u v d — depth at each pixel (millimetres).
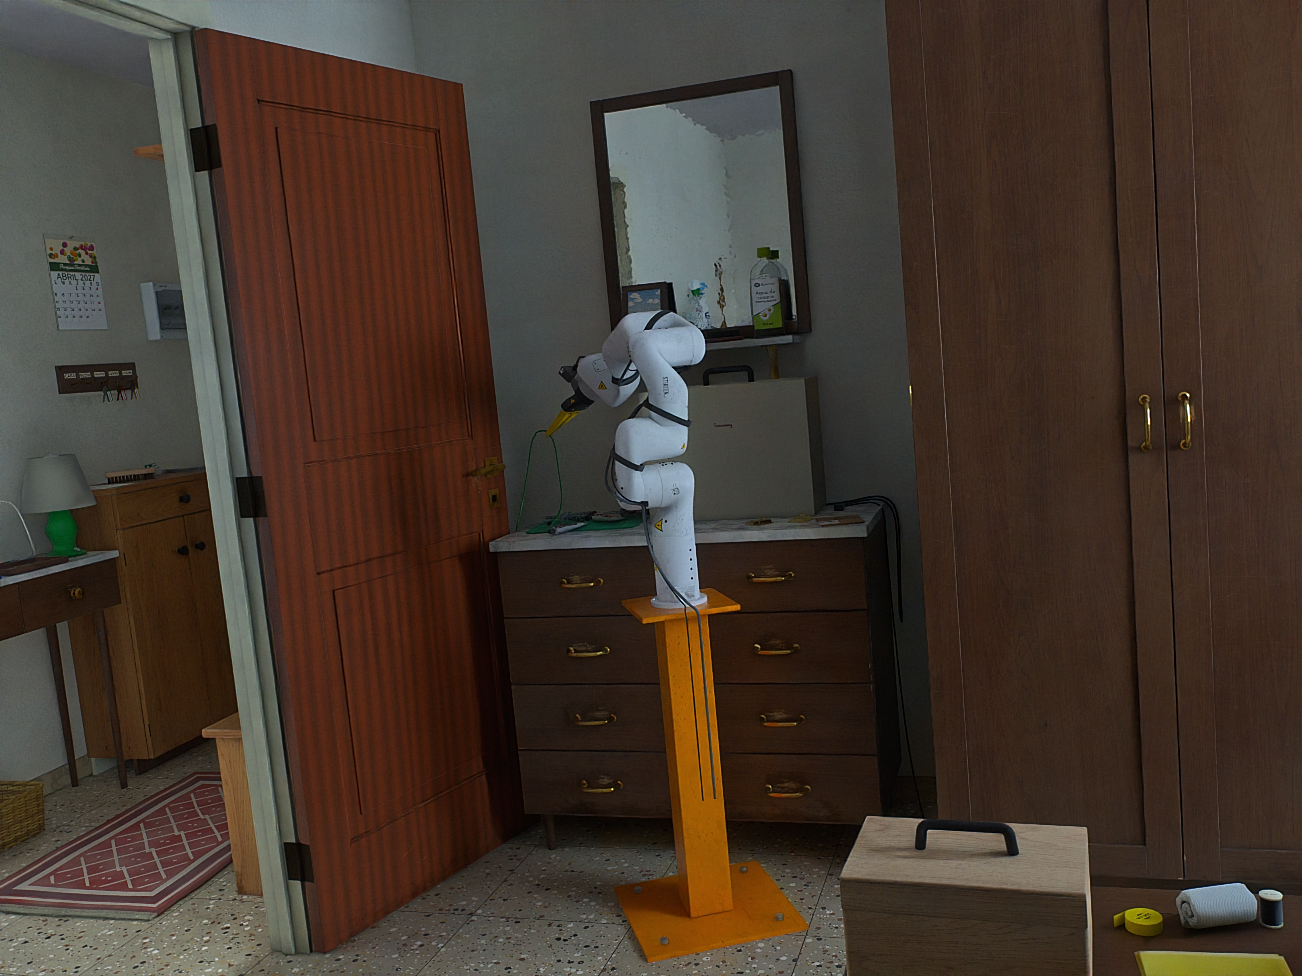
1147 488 2398
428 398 2969
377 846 2793
